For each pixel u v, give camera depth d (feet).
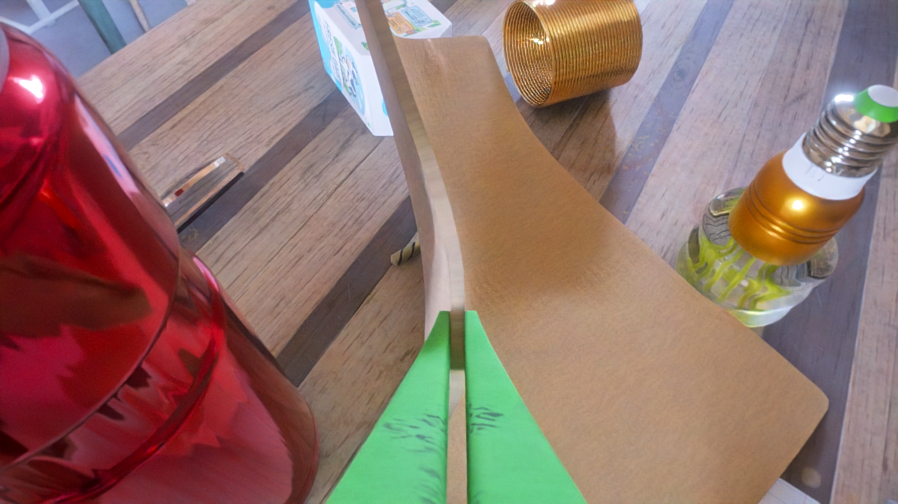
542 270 0.877
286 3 1.412
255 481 0.518
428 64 0.898
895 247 0.908
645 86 1.174
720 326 0.789
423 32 0.970
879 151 0.568
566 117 1.121
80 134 0.256
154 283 0.314
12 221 0.216
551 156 1.014
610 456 0.700
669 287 0.843
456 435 0.705
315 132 1.112
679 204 0.975
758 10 1.341
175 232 0.359
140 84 1.224
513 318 0.826
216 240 0.952
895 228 0.931
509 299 0.844
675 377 0.762
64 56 6.321
